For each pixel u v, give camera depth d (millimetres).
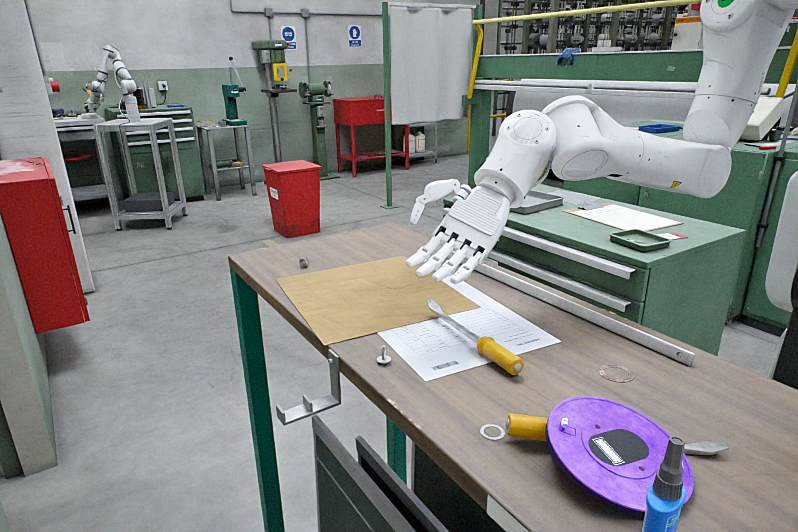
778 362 939
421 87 5223
